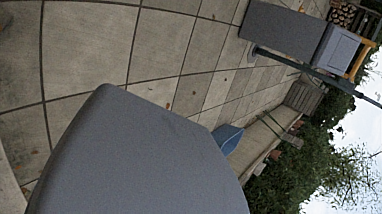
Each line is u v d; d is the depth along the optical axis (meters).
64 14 0.574
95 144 0.055
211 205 0.076
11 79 0.549
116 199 0.052
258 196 2.921
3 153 0.202
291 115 4.711
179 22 1.040
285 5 1.987
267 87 3.210
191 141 0.092
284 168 3.435
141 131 0.073
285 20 1.337
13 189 0.234
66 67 0.705
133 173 0.059
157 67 1.125
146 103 0.089
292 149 4.396
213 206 0.076
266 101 3.667
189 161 0.081
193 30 1.168
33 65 0.592
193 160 0.083
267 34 1.450
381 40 4.247
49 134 0.798
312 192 3.489
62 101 0.773
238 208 0.086
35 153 0.771
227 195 0.085
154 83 1.183
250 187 3.142
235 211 0.084
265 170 3.363
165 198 0.063
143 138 0.071
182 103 1.549
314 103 4.779
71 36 0.647
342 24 3.986
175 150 0.079
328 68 1.375
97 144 0.056
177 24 1.038
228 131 2.390
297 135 4.909
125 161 0.060
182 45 1.174
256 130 3.568
